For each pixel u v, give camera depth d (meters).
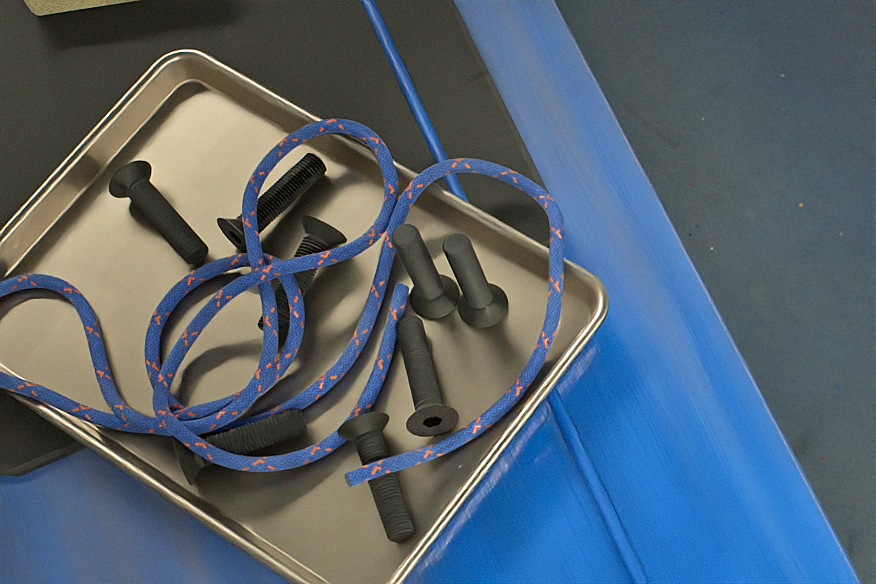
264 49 1.088
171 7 1.102
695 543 0.959
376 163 1.030
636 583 0.943
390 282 1.017
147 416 0.989
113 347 1.007
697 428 0.985
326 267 1.022
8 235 1.019
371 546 0.954
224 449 0.961
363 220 1.033
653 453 0.980
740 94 1.982
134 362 1.003
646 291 1.019
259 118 1.064
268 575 0.957
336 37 1.090
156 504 0.975
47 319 1.015
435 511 0.961
